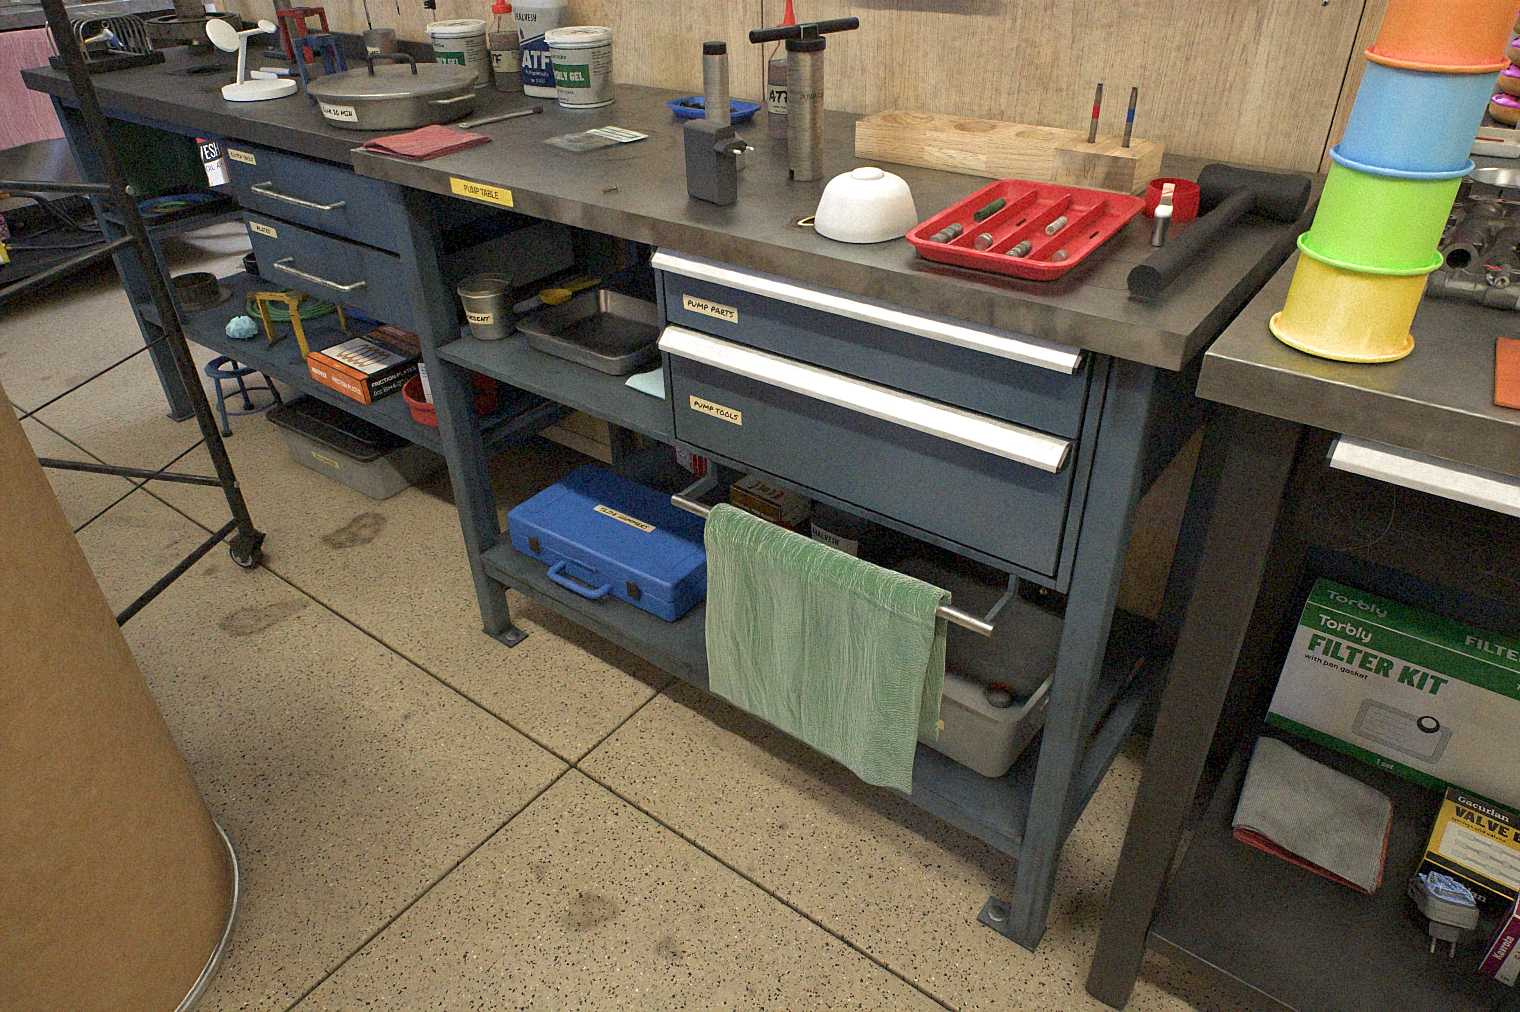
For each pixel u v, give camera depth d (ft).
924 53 4.711
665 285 3.891
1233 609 2.964
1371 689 4.271
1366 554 2.621
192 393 6.155
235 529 7.335
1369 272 2.370
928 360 3.295
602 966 4.362
